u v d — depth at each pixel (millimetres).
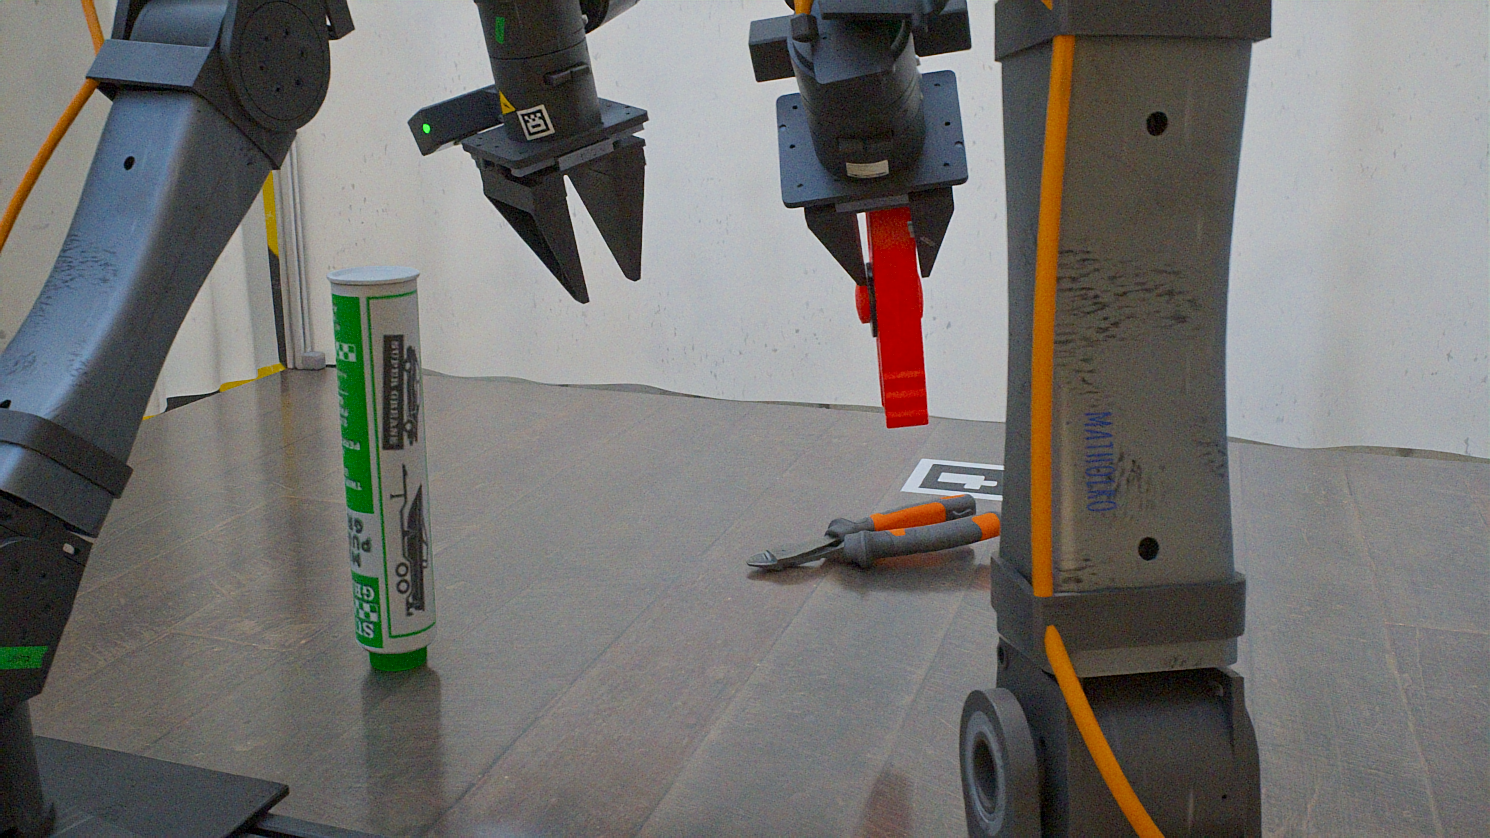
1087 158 392
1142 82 388
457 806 702
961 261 1380
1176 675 426
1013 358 427
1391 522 1116
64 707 802
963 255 1378
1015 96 416
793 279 1449
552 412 1437
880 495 1180
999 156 1346
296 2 654
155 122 624
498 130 923
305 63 664
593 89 896
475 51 1498
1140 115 391
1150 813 407
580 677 844
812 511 1140
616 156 907
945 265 1388
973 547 1061
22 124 1240
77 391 581
